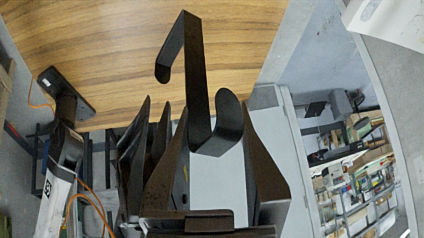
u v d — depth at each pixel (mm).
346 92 2813
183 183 165
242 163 1993
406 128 856
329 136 4058
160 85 539
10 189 1493
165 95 577
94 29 347
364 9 357
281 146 2081
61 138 378
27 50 304
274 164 143
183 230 126
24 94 1400
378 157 3095
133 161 251
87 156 1304
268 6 411
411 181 820
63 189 385
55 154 371
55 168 361
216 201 1861
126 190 251
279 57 1994
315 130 2853
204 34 441
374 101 3483
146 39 411
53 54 347
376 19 384
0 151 1372
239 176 1951
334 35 1846
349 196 8858
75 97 456
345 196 8821
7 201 1397
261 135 2099
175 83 547
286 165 2022
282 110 2212
